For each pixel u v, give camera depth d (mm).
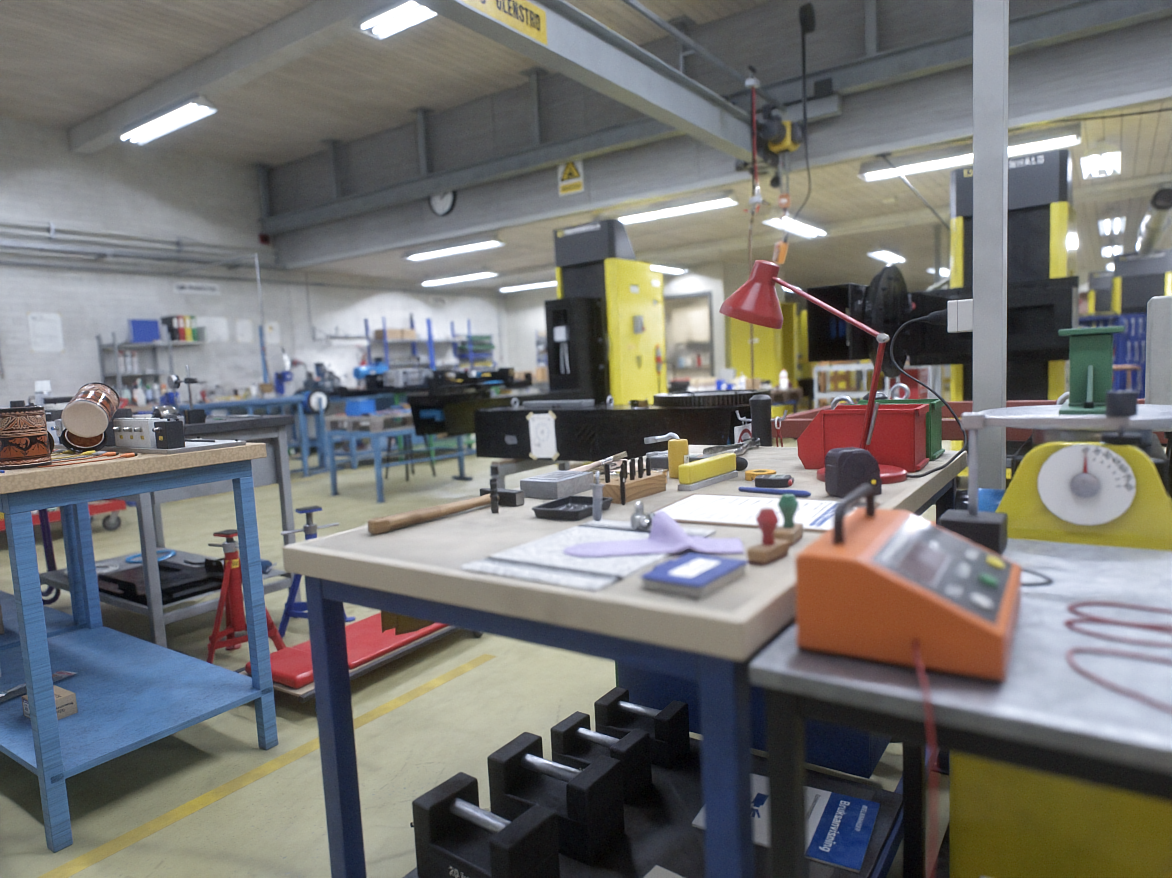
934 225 9641
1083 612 806
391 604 1045
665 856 1307
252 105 8038
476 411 4000
